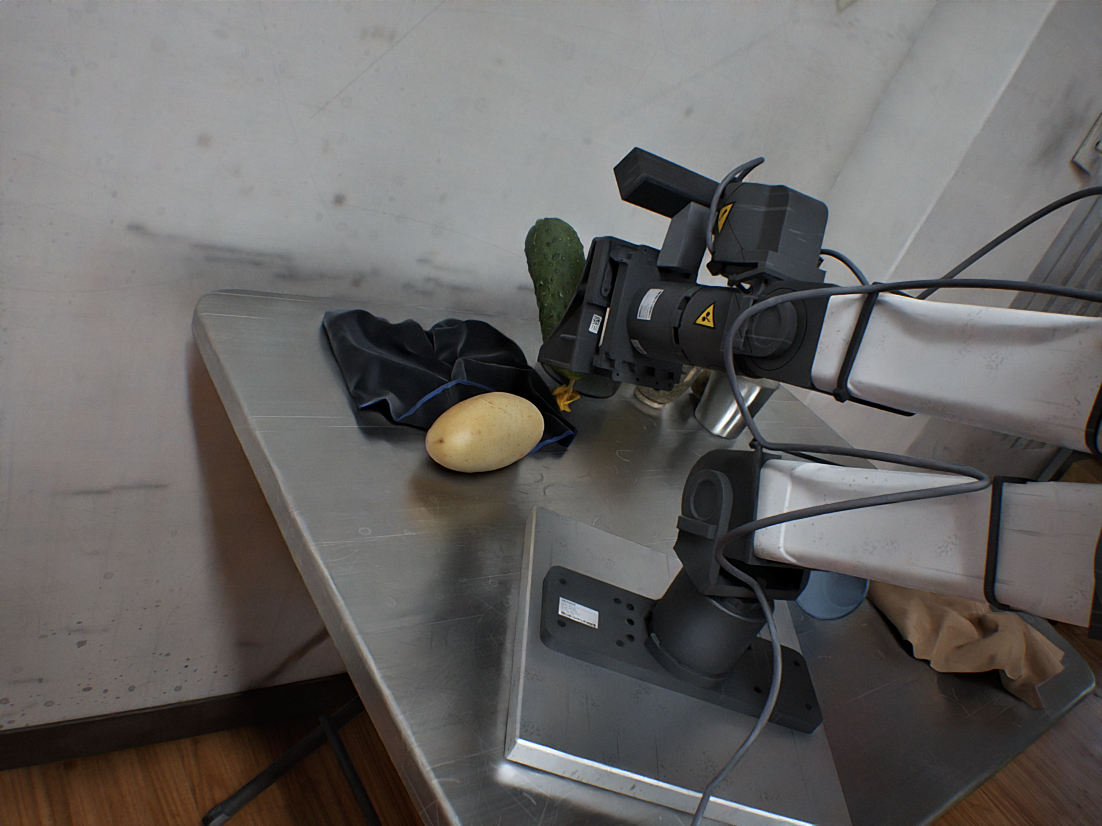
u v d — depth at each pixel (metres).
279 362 0.674
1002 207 1.153
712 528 0.475
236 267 0.763
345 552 0.525
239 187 0.716
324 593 0.501
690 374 0.868
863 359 0.418
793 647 0.608
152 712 1.084
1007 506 0.338
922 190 1.057
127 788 1.059
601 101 0.863
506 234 0.910
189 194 0.696
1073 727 2.205
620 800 0.450
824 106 1.046
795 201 0.503
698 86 0.917
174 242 0.715
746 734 0.509
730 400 0.887
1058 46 0.976
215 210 0.718
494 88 0.788
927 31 1.043
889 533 0.392
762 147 1.034
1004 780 1.870
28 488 0.784
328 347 0.727
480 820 0.405
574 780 0.450
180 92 0.638
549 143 0.863
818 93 1.025
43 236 0.649
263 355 0.673
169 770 1.107
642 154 0.563
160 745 1.132
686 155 0.975
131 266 0.707
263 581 1.051
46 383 0.729
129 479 0.844
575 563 0.585
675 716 0.497
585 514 0.677
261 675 1.172
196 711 1.133
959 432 2.079
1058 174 1.187
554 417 0.748
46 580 0.864
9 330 0.680
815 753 0.519
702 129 0.962
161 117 0.643
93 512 0.845
